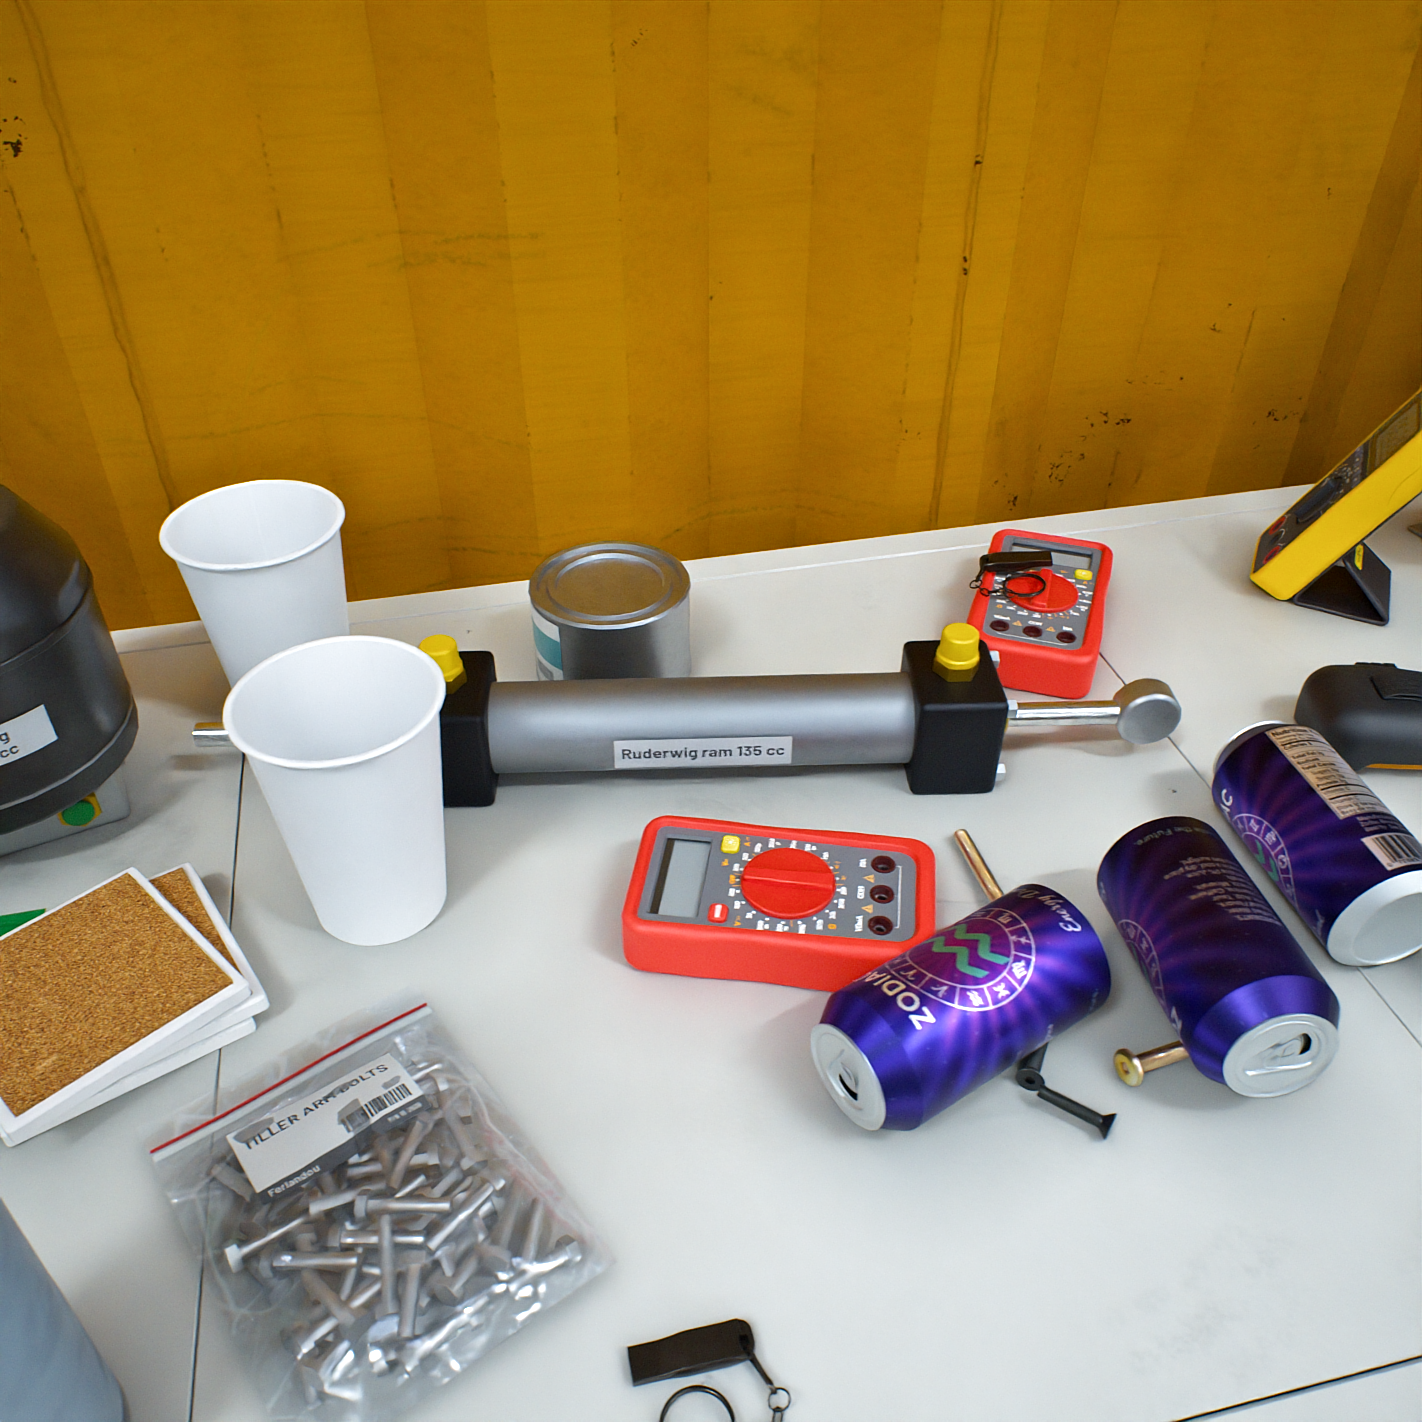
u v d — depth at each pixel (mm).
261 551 692
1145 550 853
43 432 807
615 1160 493
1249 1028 472
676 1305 448
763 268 867
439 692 528
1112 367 979
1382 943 557
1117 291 940
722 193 830
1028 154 824
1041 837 635
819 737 639
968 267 860
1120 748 690
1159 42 834
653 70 755
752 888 566
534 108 739
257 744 544
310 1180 462
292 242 788
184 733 701
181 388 792
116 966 530
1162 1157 494
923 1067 469
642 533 937
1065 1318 444
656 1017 547
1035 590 753
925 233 841
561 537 919
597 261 802
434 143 757
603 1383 428
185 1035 513
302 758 576
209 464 826
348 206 782
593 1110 511
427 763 532
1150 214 908
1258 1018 471
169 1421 418
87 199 715
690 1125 506
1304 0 813
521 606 800
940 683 636
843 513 983
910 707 639
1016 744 692
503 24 709
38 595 554
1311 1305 448
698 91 784
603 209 784
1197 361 968
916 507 974
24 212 712
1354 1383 427
